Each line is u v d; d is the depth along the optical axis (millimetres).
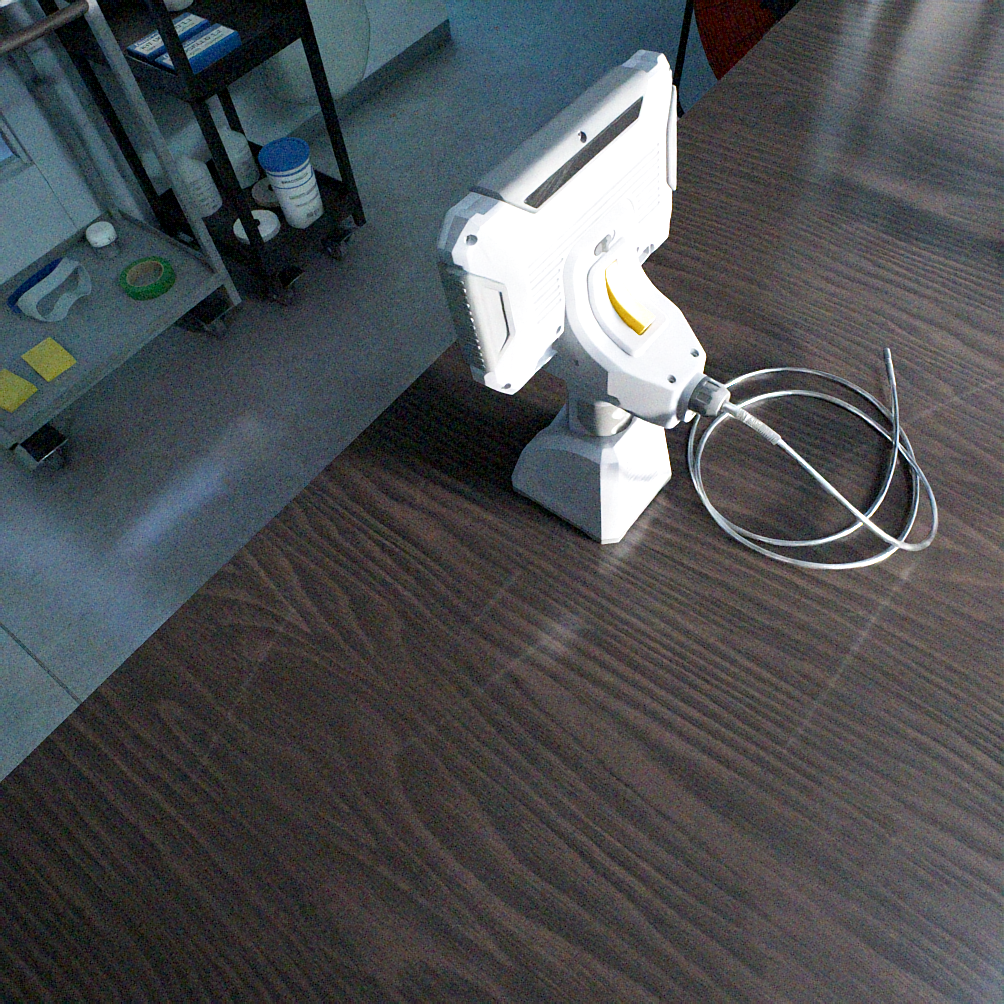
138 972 420
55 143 1741
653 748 458
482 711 479
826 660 476
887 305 627
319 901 430
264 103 2111
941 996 384
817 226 685
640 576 518
